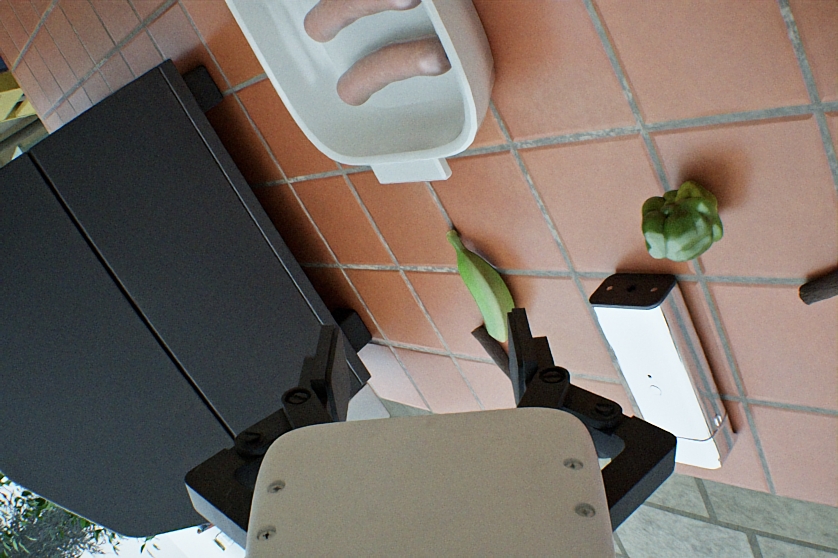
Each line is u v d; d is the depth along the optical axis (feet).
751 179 1.179
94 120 1.935
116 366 1.980
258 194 2.519
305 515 0.624
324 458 0.694
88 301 1.931
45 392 1.855
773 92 1.053
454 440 0.699
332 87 1.761
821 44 0.950
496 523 0.590
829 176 1.070
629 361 1.535
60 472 1.875
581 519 0.595
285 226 2.531
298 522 0.617
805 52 0.976
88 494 1.922
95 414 1.941
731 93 1.107
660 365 1.473
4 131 12.622
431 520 0.598
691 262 1.390
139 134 2.017
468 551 0.564
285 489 0.660
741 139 1.146
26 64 3.531
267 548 0.597
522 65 1.373
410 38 1.441
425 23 1.444
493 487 0.631
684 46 1.113
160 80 2.049
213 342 2.168
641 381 1.549
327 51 1.717
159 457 2.055
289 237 2.564
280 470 0.688
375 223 2.108
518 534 0.579
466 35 1.291
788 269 1.235
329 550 0.581
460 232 1.855
